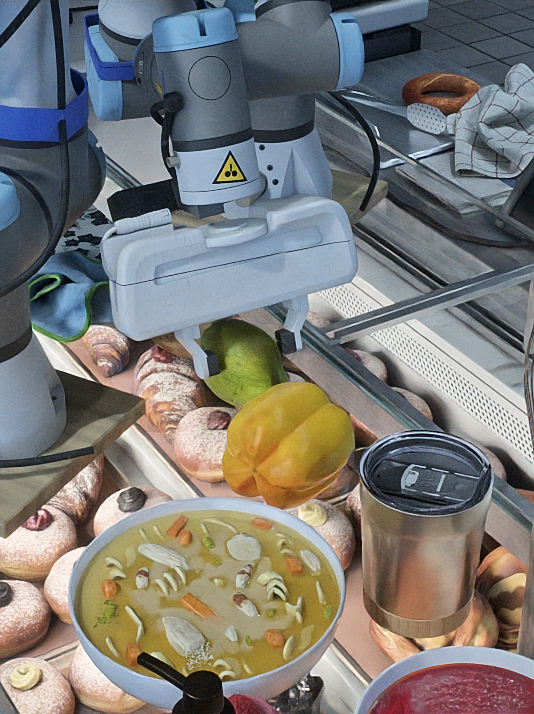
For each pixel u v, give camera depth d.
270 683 0.837
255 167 1.063
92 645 0.851
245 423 1.003
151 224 1.057
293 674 0.846
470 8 4.594
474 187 1.652
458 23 4.479
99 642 0.873
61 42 1.010
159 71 1.042
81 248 1.376
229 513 0.974
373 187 1.358
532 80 1.885
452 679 0.822
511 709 0.802
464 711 0.801
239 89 1.041
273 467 0.992
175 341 1.176
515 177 1.673
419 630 0.921
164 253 1.052
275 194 1.371
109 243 1.047
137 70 1.137
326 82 1.144
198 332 1.086
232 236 1.059
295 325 1.121
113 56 1.277
